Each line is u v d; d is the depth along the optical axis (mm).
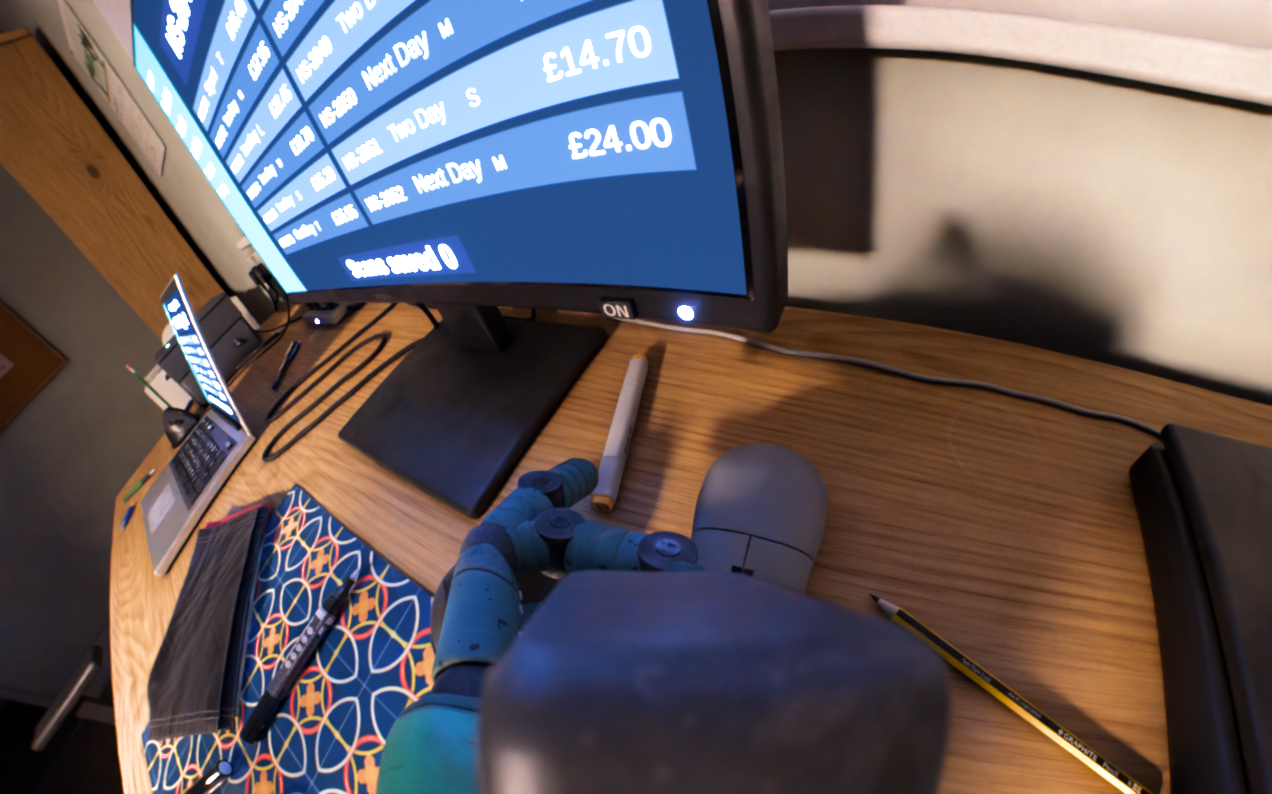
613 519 229
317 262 267
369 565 243
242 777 147
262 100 143
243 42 113
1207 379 168
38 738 221
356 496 292
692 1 70
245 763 154
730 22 72
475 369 336
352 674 192
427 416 312
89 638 931
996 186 192
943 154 197
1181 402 158
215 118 170
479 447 274
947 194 215
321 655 203
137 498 454
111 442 1081
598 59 91
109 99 449
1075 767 87
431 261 199
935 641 139
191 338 352
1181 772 61
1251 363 137
